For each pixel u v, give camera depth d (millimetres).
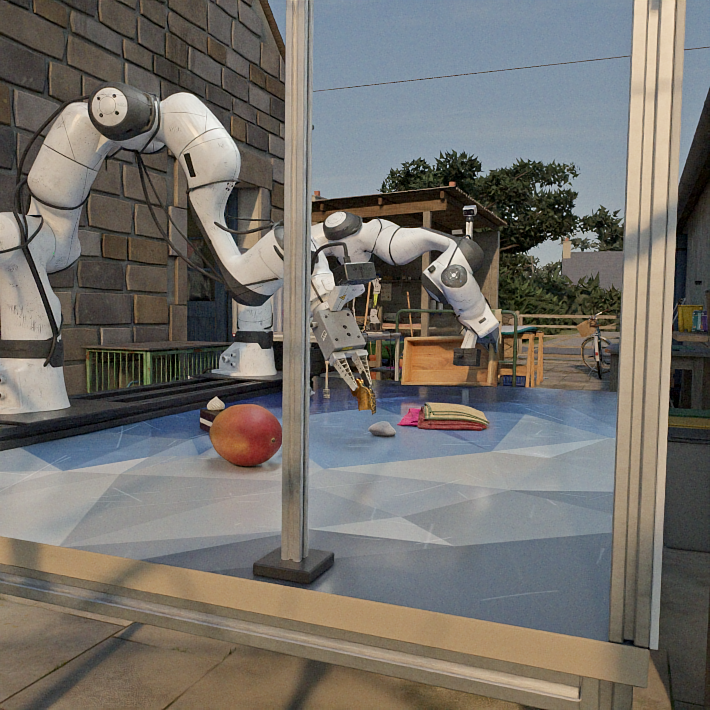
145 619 710
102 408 1428
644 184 517
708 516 2992
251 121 5893
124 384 4544
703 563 2881
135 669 1962
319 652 640
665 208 507
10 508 869
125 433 1405
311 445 1309
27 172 3768
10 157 3661
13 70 3655
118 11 4366
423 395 2138
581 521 852
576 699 559
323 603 625
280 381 2169
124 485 991
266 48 6073
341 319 1353
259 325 2202
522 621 571
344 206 13051
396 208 12214
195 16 5105
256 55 5920
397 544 757
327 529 805
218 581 664
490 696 584
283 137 6416
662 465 517
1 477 1026
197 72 5155
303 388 660
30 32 3747
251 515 855
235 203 6115
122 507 881
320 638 649
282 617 641
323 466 1133
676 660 2062
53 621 2254
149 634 2175
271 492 965
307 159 654
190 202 1354
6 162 3639
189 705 1788
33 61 3772
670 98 502
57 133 1328
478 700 1831
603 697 559
